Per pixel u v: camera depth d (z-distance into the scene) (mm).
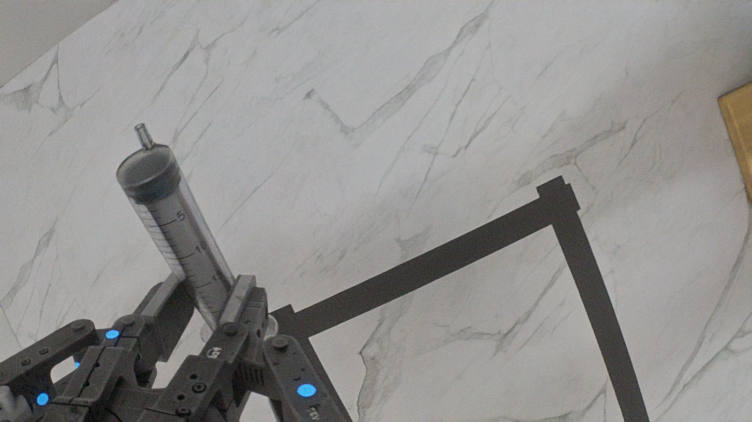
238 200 327
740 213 313
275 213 327
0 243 339
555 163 316
